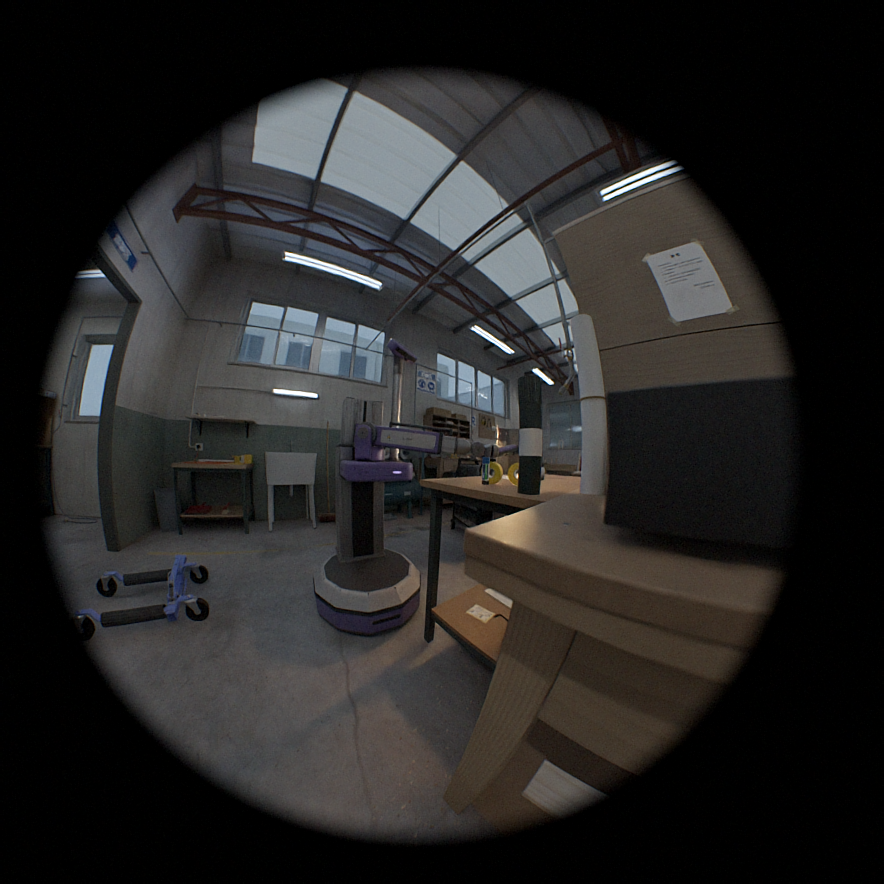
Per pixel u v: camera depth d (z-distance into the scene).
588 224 0.458
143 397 1.004
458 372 4.169
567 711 0.073
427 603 0.774
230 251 1.470
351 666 0.591
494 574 0.115
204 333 1.594
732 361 0.201
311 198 1.118
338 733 0.313
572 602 0.074
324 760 0.219
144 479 1.082
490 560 0.116
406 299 2.550
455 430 3.653
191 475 1.600
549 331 3.504
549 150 0.591
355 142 0.677
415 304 3.198
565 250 0.579
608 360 0.536
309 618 0.825
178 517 1.253
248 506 1.976
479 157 0.817
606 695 0.059
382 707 0.430
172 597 0.519
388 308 3.076
